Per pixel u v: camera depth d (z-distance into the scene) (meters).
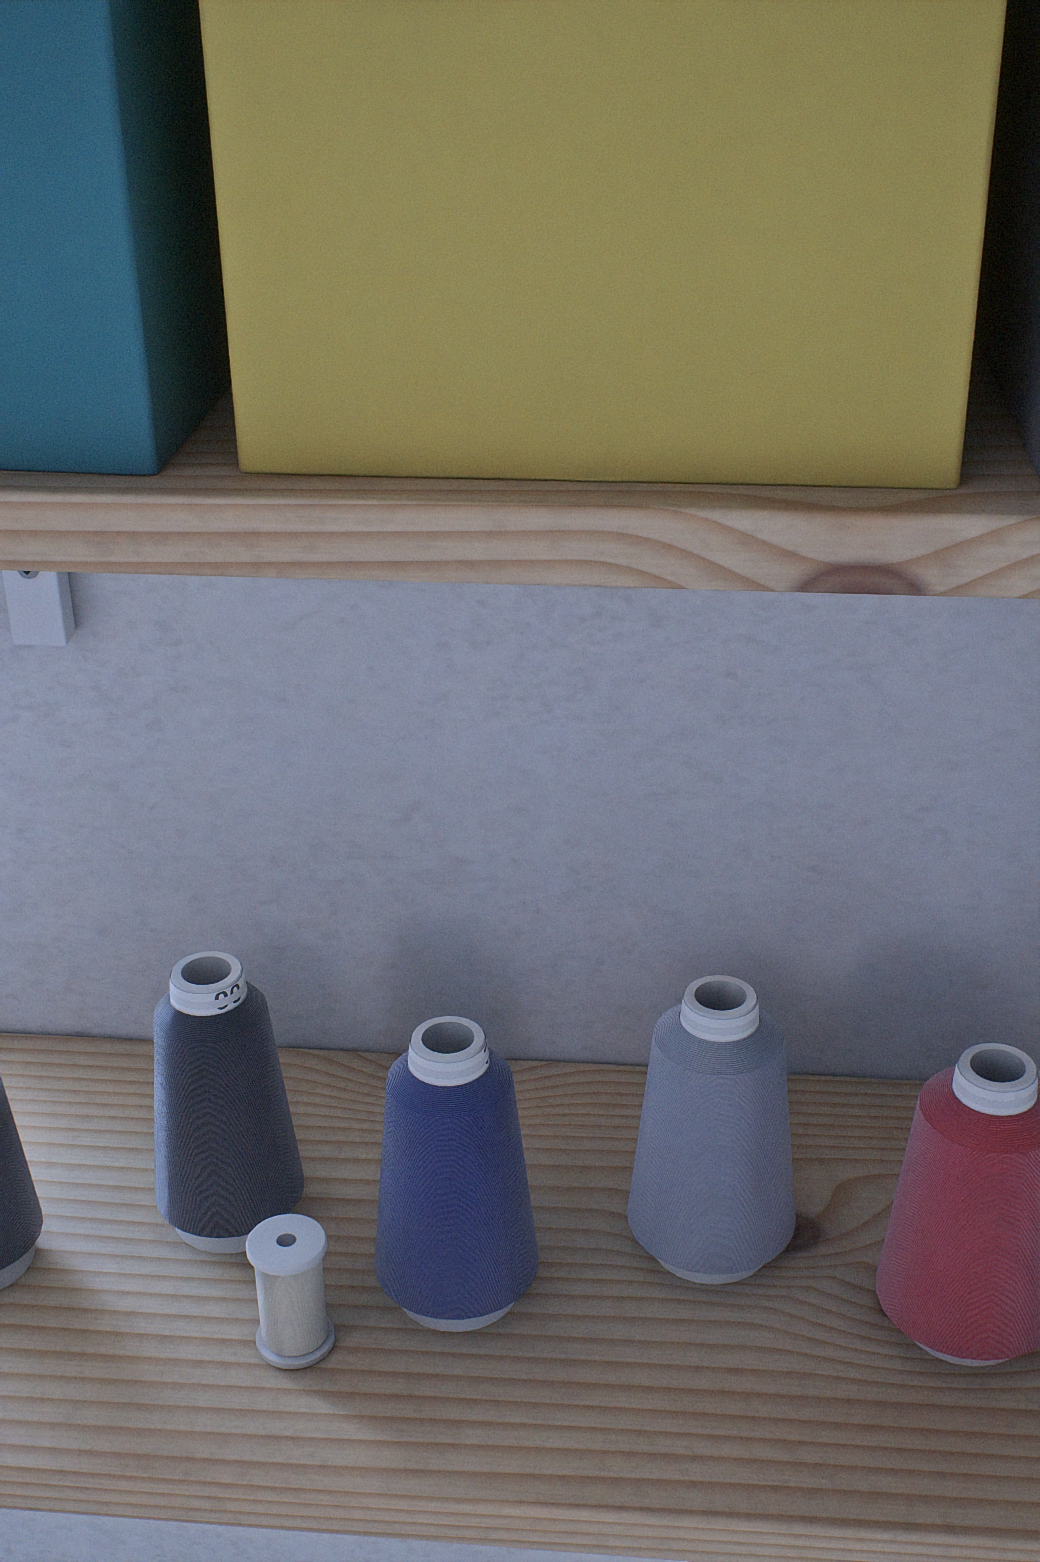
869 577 0.448
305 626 0.717
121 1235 0.711
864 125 0.415
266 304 0.447
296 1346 0.651
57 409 0.463
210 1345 0.664
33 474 0.470
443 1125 0.626
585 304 0.440
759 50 0.410
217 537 0.460
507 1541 0.613
